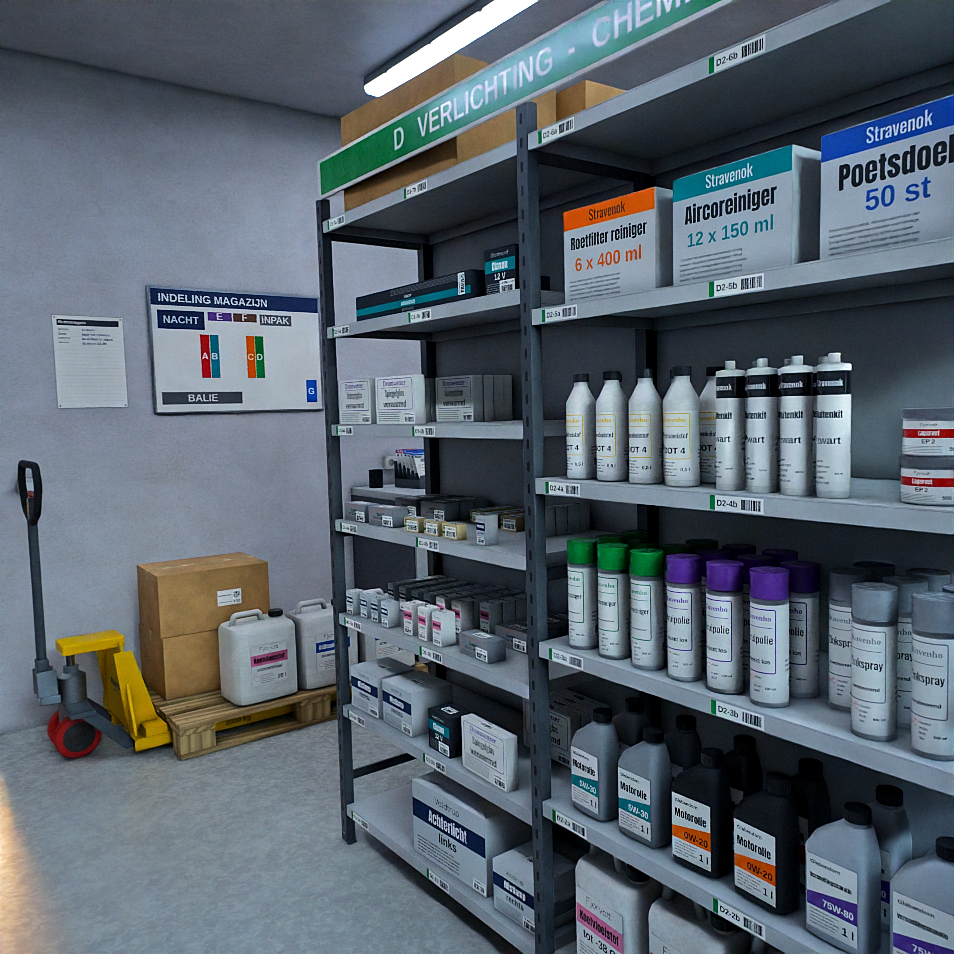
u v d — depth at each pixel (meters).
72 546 3.962
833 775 1.794
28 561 3.857
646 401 1.650
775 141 1.798
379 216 2.535
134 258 4.064
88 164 3.926
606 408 1.727
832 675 1.455
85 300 3.945
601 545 1.776
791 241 1.392
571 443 1.813
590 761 1.842
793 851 1.489
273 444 4.528
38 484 3.283
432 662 2.958
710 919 1.658
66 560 3.950
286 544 4.600
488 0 3.306
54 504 3.908
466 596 2.508
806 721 1.400
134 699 3.560
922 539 1.610
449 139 2.108
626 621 1.764
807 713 1.436
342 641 2.716
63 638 3.602
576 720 2.206
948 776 1.204
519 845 2.276
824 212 1.347
